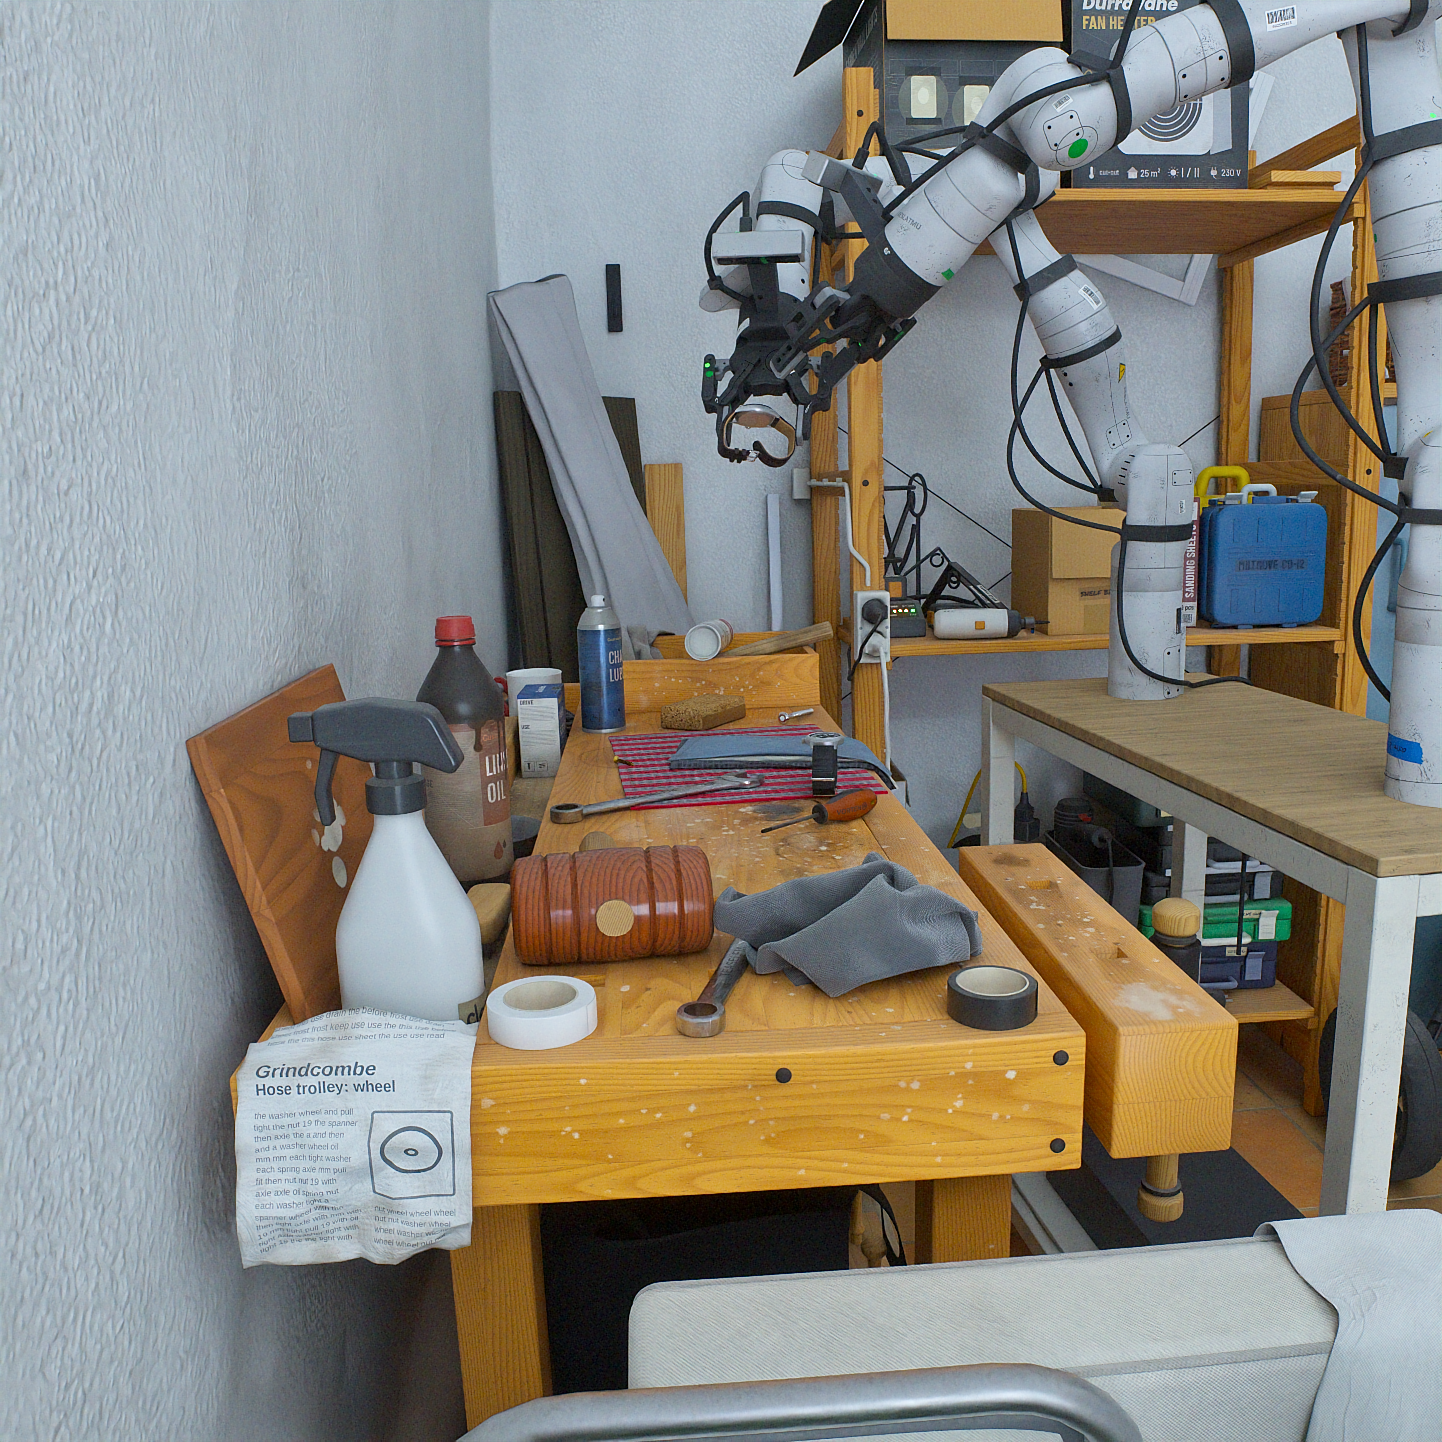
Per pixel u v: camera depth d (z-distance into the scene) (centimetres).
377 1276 106.8
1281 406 238.0
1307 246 242.4
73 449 56.6
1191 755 127.5
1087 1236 164.5
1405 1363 59.6
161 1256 61.4
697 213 234.9
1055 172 145.4
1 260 50.3
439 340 164.4
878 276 109.7
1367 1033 94.1
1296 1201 195.1
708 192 234.3
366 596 116.9
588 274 235.9
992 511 248.8
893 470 246.2
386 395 128.3
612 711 155.8
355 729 70.3
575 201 233.3
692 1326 62.5
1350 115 238.2
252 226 84.4
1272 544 205.0
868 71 183.2
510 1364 82.8
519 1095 66.2
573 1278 89.9
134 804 62.1
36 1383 48.6
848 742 139.8
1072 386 155.1
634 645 190.9
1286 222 206.5
